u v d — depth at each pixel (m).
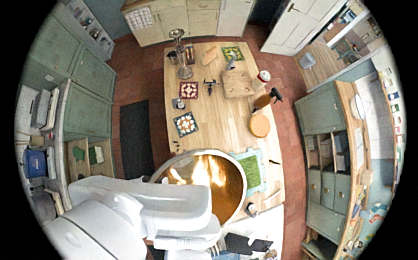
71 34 0.468
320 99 1.063
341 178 0.772
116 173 1.295
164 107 1.508
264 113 0.691
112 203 0.075
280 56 1.845
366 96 0.639
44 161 0.348
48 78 0.387
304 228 1.294
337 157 0.904
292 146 1.544
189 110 0.661
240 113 0.679
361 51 1.738
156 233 0.071
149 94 1.525
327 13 0.687
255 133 0.639
